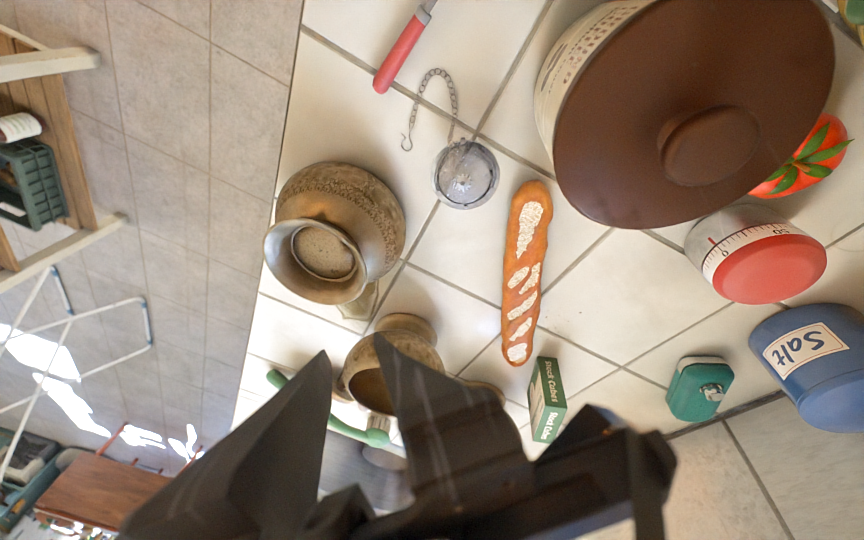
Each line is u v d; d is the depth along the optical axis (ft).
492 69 0.793
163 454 12.155
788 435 1.239
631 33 0.415
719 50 0.407
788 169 0.717
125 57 3.780
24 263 4.154
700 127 0.387
